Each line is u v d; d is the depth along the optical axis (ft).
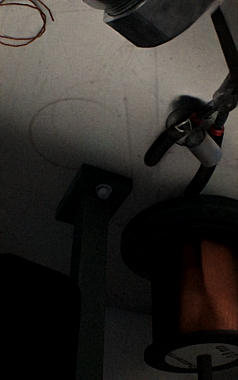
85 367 0.794
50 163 1.025
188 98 0.870
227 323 0.968
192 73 0.822
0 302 0.274
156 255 1.171
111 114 0.908
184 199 1.096
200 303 0.999
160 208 1.112
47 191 1.105
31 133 0.952
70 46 0.780
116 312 1.618
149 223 1.136
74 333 0.294
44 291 0.299
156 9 0.511
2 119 0.920
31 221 1.205
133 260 1.279
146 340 1.599
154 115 0.908
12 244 1.299
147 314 1.719
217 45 0.769
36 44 0.776
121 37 0.764
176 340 0.949
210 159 0.880
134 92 0.862
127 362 1.510
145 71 0.822
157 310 1.072
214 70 0.814
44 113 0.907
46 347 0.275
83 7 0.716
